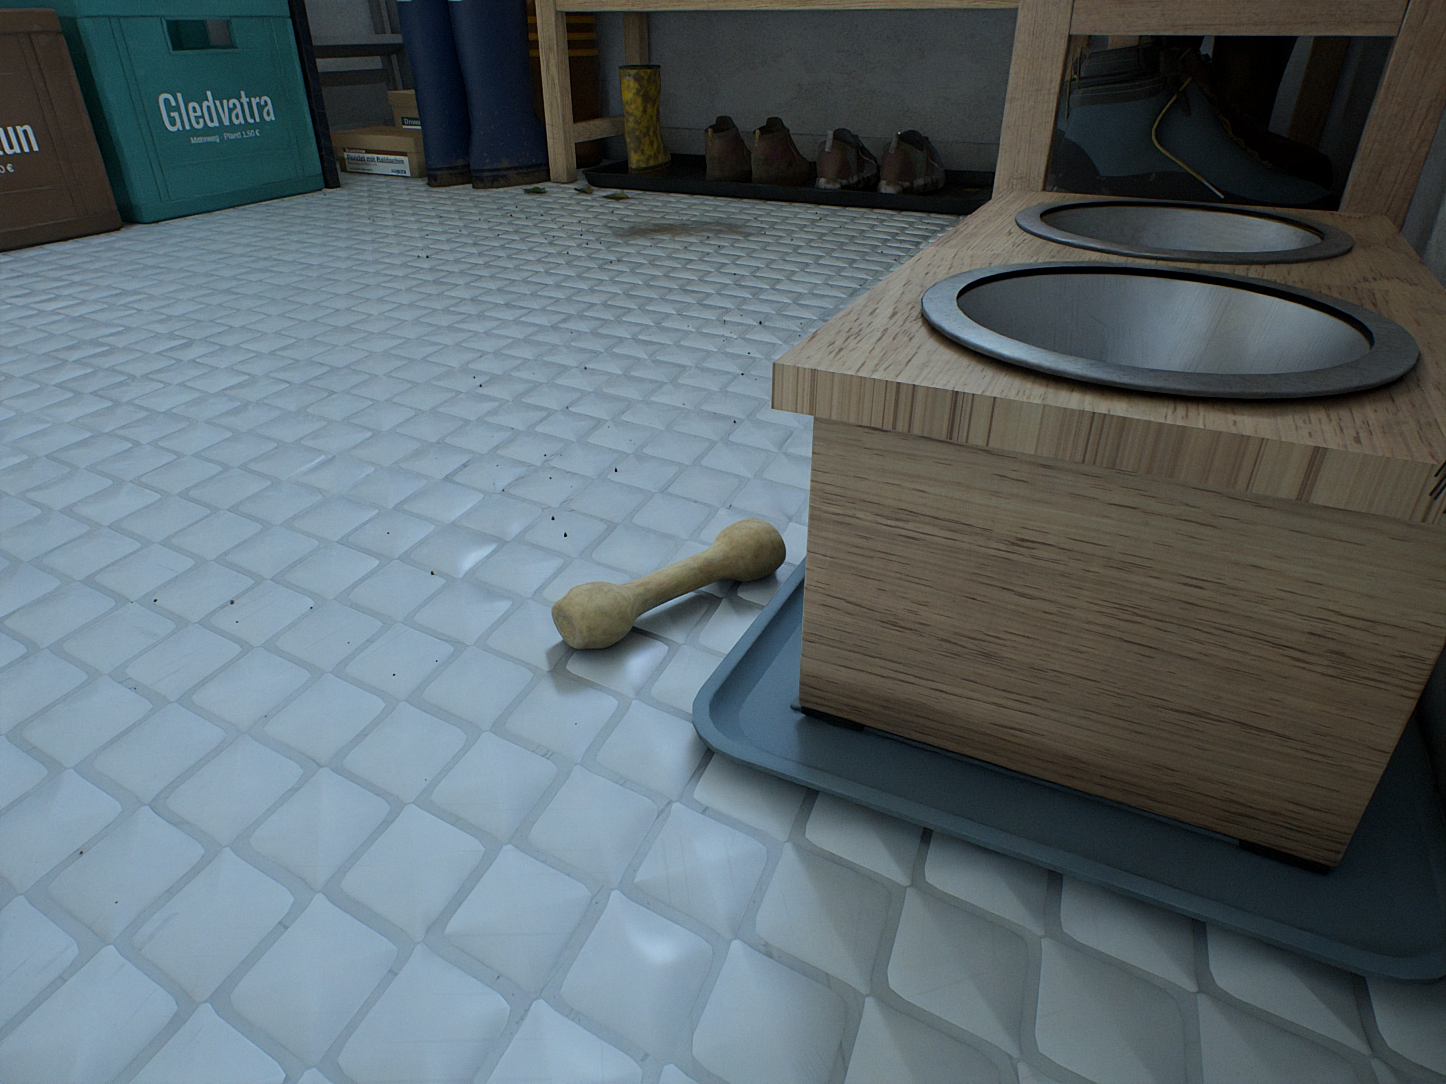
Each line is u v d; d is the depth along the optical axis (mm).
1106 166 923
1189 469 288
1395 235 531
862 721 409
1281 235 562
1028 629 352
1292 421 286
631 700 443
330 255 1280
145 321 999
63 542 577
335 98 2110
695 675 458
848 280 1154
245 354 900
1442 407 296
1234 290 417
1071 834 363
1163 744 348
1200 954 322
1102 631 339
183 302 1067
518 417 757
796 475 660
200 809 381
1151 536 315
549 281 1151
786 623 486
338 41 1929
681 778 396
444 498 629
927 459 339
